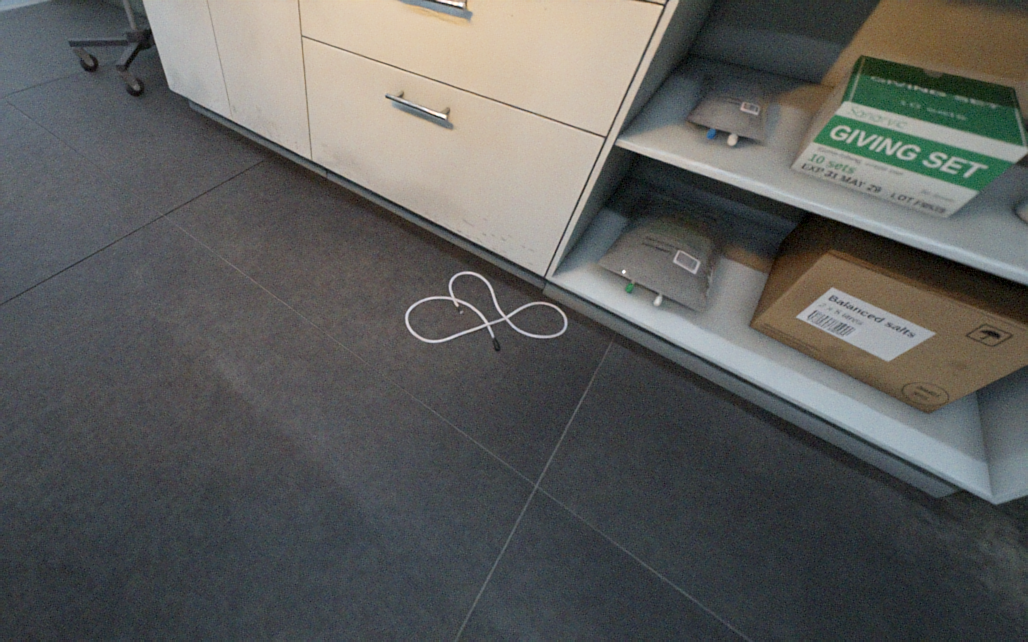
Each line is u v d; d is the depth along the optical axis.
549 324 1.120
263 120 1.494
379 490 0.841
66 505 0.816
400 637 0.692
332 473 0.862
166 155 1.637
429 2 0.897
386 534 0.790
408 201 1.257
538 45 0.810
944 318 0.757
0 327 1.091
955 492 0.853
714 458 0.892
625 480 0.860
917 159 0.656
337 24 1.075
